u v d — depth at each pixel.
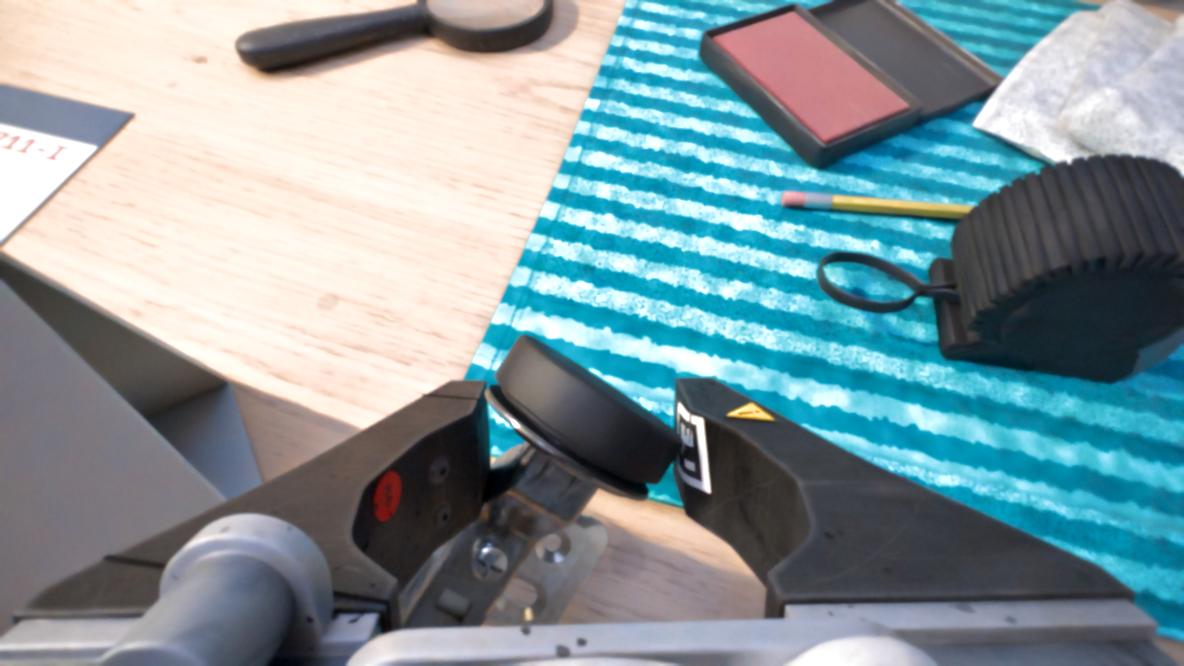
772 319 0.263
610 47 0.363
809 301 0.269
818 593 0.070
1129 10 0.361
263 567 0.061
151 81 0.335
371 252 0.278
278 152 0.310
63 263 0.268
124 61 0.343
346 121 0.324
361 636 0.065
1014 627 0.066
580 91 0.346
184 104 0.326
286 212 0.289
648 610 0.203
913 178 0.314
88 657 0.064
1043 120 0.321
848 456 0.104
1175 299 0.205
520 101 0.339
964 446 0.236
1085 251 0.197
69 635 0.065
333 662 0.064
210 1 0.377
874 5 0.393
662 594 0.206
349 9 0.379
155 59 0.345
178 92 0.331
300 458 0.226
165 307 0.258
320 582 0.065
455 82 0.346
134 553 0.078
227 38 0.358
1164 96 0.307
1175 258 0.189
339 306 0.262
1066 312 0.219
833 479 0.096
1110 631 0.066
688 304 0.266
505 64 0.356
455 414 0.123
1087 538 0.219
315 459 0.104
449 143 0.319
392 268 0.274
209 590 0.056
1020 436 0.239
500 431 0.230
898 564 0.075
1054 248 0.204
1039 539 0.080
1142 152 0.288
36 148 0.302
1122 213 0.198
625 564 0.211
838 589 0.071
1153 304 0.208
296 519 0.086
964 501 0.224
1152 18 0.397
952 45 0.365
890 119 0.312
